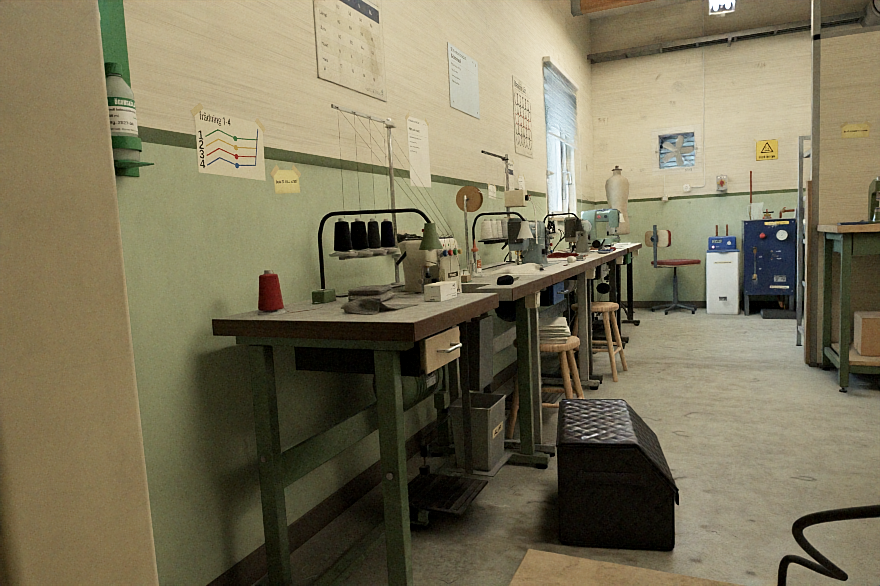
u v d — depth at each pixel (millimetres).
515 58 3987
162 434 1393
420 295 1768
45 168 162
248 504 1654
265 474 1507
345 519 2009
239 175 1626
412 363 1342
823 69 3505
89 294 174
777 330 4966
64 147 167
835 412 2834
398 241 2361
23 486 156
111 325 180
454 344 1444
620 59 6491
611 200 5995
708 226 6330
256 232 1688
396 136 2453
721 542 1744
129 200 1315
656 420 2858
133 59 1325
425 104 2707
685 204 6396
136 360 1330
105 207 178
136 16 1332
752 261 5719
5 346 153
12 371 154
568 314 4684
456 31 3046
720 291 5936
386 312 1420
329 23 2009
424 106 2698
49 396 163
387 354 1321
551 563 393
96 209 176
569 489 1744
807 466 2240
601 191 6733
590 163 6539
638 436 1779
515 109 3963
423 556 1753
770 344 4432
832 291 3617
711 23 6098
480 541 1822
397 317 1323
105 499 178
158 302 1385
